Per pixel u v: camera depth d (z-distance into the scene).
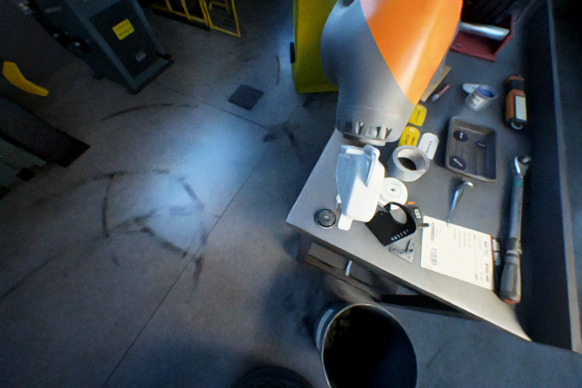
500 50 0.993
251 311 1.266
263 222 1.510
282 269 1.373
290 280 1.345
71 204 1.544
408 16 0.221
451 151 0.724
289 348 1.190
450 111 0.812
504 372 1.160
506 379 1.146
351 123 0.292
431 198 0.648
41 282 1.315
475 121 0.792
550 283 0.505
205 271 1.360
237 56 2.340
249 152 1.775
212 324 1.234
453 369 1.161
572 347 0.421
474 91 0.788
